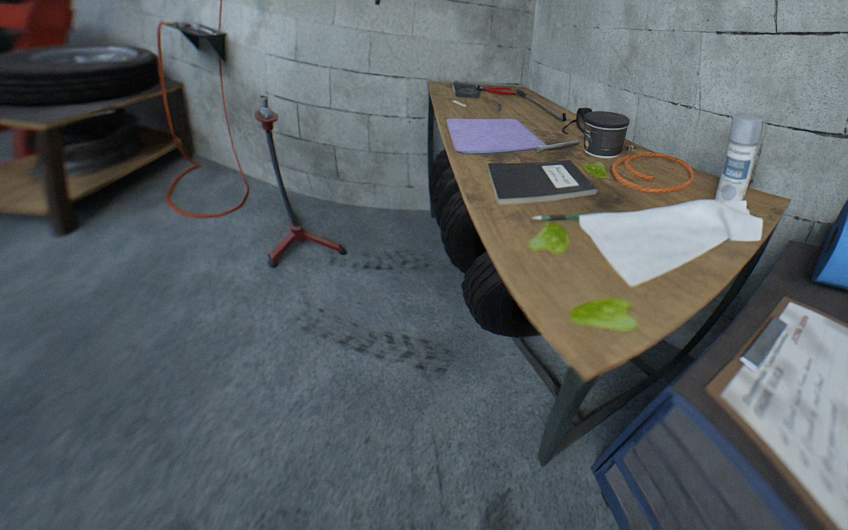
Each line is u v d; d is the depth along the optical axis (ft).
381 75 4.042
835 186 0.991
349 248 2.142
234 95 2.151
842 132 1.121
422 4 4.522
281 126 2.785
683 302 0.590
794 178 1.341
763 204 1.250
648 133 2.755
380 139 3.892
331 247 1.847
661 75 2.767
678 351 1.088
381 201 3.666
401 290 1.817
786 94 1.626
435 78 4.556
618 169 2.040
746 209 1.249
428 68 4.504
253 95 2.486
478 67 4.999
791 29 1.689
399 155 4.038
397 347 0.765
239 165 1.702
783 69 1.693
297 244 1.442
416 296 1.823
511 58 5.360
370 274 1.836
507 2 5.382
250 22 2.622
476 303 1.393
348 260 1.864
